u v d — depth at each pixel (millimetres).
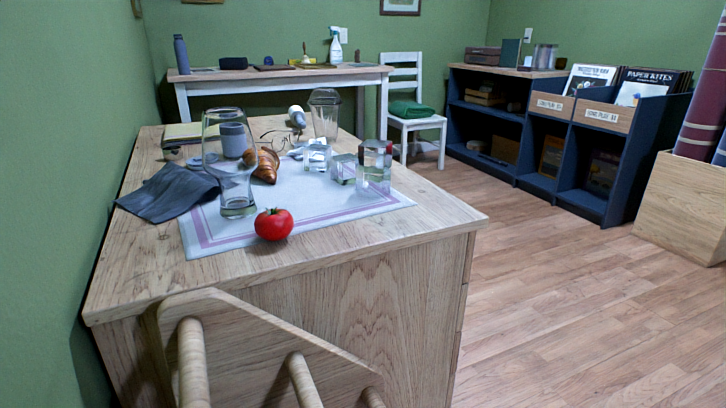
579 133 2485
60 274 444
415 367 758
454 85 3488
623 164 2178
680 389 1315
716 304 1720
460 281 713
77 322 467
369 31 3152
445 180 3116
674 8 2248
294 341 493
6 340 313
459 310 749
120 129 988
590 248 2156
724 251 1996
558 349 1479
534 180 2843
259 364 483
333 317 615
